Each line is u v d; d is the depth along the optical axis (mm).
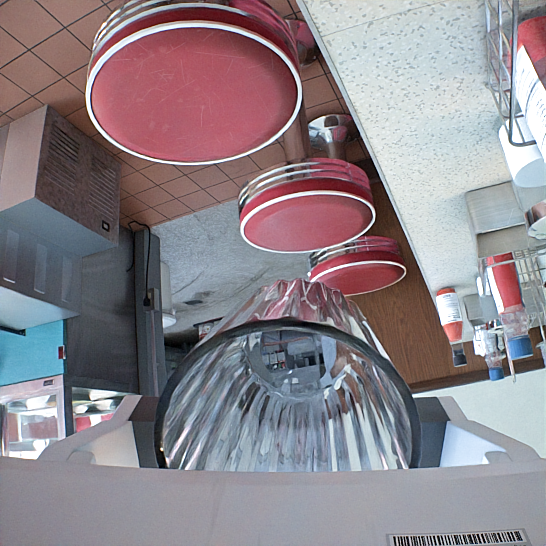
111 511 72
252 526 72
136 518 71
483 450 113
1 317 1613
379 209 2074
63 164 1486
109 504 74
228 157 889
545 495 79
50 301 1572
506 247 671
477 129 463
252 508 76
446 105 420
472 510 76
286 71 678
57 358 1818
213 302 3874
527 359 1751
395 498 80
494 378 1307
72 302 1694
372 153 487
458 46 344
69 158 1522
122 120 707
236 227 2625
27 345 1897
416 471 89
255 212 1114
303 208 1113
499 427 1729
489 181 577
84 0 1081
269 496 79
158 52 586
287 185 1074
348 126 1837
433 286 1007
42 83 1329
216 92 693
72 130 1554
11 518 67
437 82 386
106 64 593
